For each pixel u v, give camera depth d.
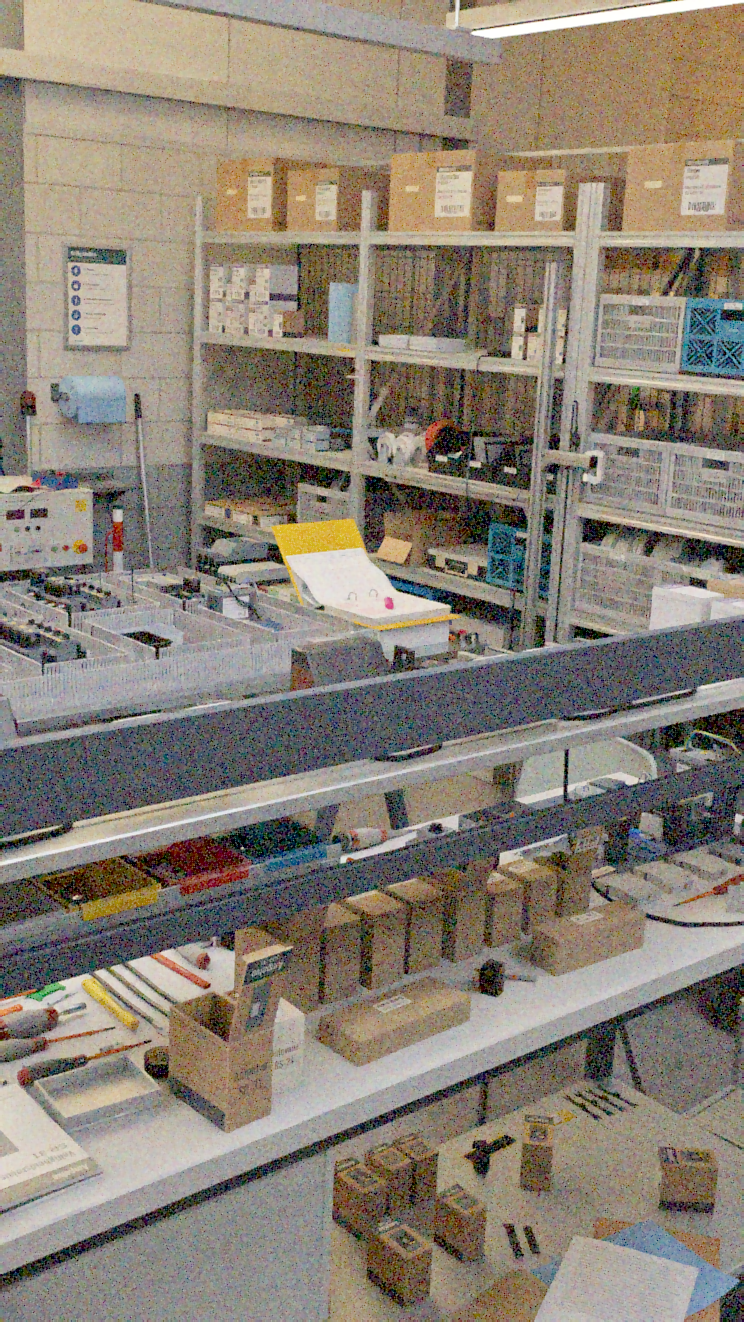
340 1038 1.824
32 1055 1.795
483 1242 2.476
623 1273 2.442
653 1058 3.646
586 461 4.789
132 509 6.714
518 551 5.233
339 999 1.968
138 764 1.443
